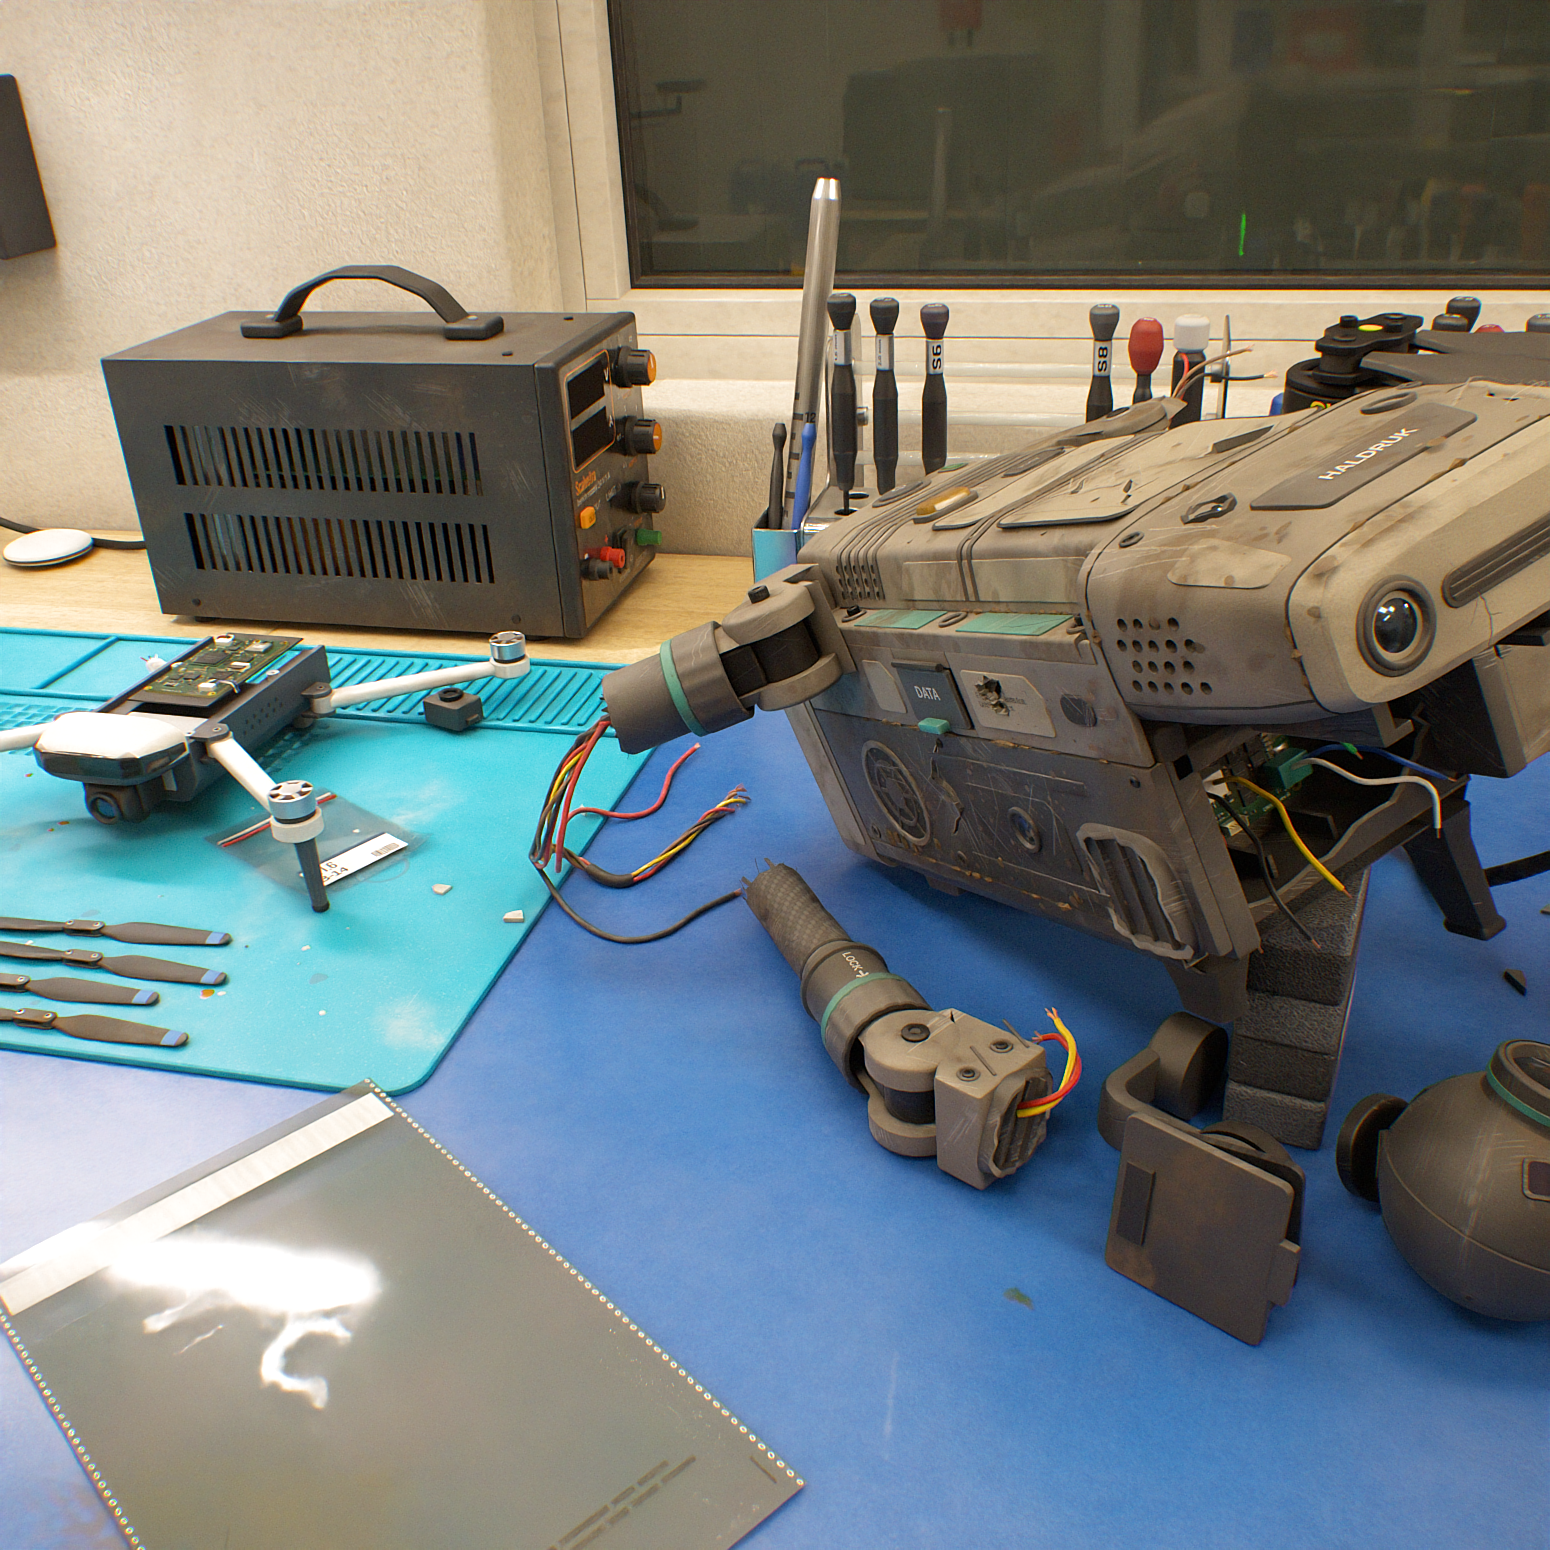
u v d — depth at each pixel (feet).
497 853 2.119
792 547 2.584
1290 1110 1.528
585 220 3.220
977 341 3.144
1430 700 1.465
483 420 2.632
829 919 1.805
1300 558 1.082
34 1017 1.799
